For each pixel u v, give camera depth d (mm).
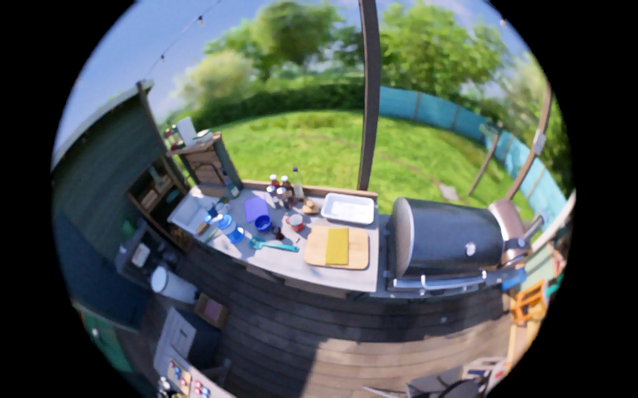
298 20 4893
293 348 938
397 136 4451
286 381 653
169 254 1457
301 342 984
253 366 756
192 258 1692
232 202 1141
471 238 427
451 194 2406
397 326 953
